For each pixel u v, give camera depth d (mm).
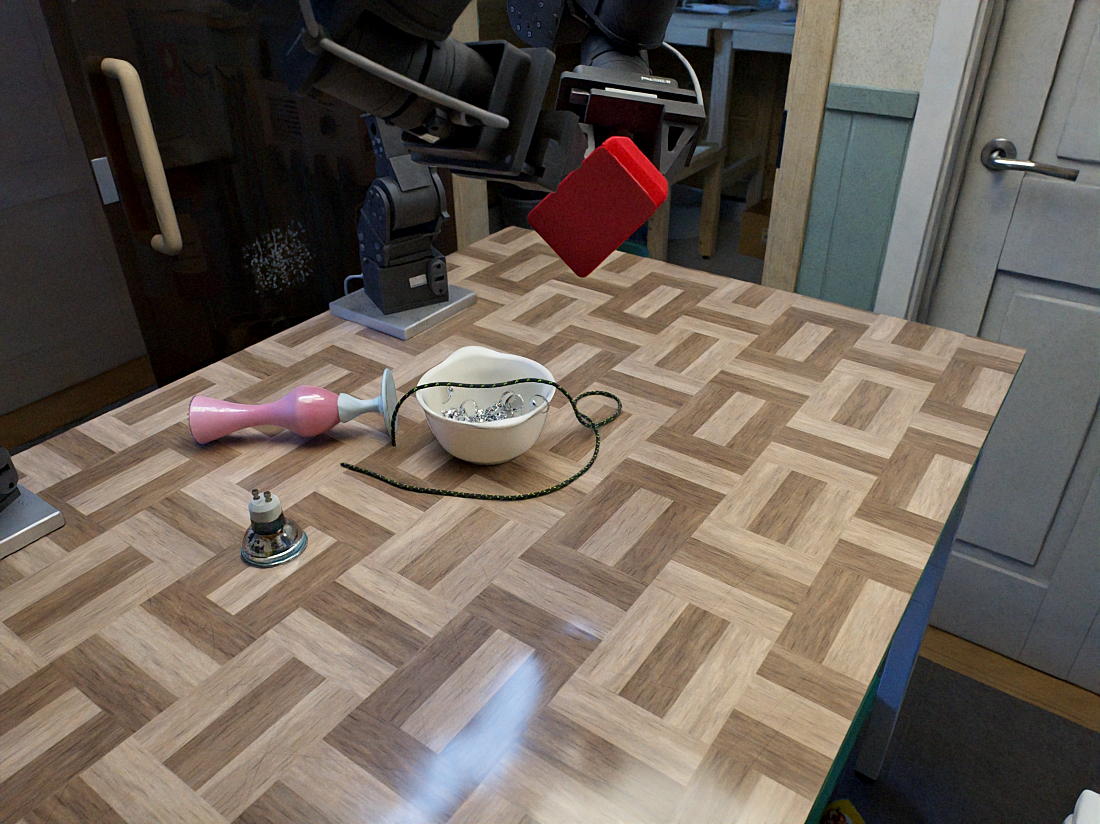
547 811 537
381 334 1124
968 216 1420
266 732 590
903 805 1486
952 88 1270
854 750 1582
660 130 618
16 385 2625
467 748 577
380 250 1097
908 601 695
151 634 669
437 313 1142
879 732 1447
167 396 989
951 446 885
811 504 804
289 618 683
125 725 596
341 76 414
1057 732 1612
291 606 694
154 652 653
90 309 2746
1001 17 1257
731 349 1078
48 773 564
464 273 1302
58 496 825
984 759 1563
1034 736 1605
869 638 659
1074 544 1565
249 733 589
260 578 723
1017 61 1282
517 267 1321
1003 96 1313
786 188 1493
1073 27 1234
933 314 1529
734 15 3313
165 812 539
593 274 1294
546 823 530
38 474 857
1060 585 1617
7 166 2419
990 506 1635
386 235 1069
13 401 2633
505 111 455
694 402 966
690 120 615
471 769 563
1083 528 1542
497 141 457
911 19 1273
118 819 535
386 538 767
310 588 712
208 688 623
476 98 457
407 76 428
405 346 1093
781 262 1562
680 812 536
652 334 1116
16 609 694
